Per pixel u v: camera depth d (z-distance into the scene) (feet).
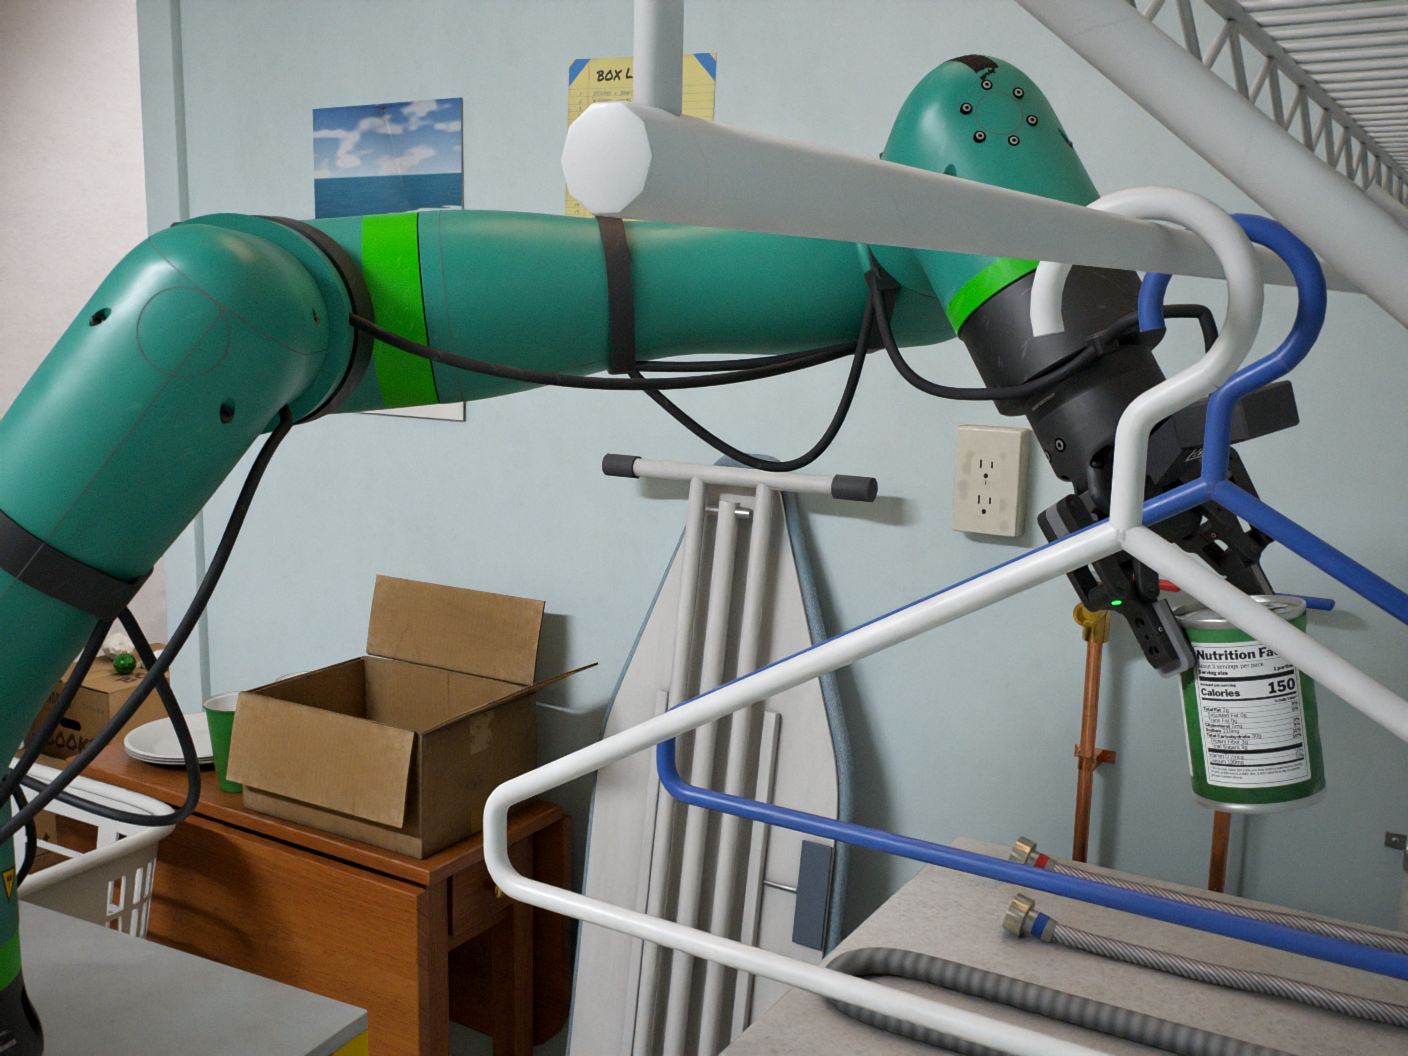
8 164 11.294
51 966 3.532
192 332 2.118
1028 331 2.384
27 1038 3.061
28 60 11.345
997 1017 3.574
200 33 6.761
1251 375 1.385
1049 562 1.154
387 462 6.492
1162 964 3.801
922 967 3.730
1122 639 4.749
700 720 1.369
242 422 2.229
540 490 6.025
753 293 2.827
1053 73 4.608
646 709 5.565
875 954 3.775
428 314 2.707
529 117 5.777
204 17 6.730
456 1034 6.783
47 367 2.173
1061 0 0.553
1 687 2.228
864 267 2.825
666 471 5.395
